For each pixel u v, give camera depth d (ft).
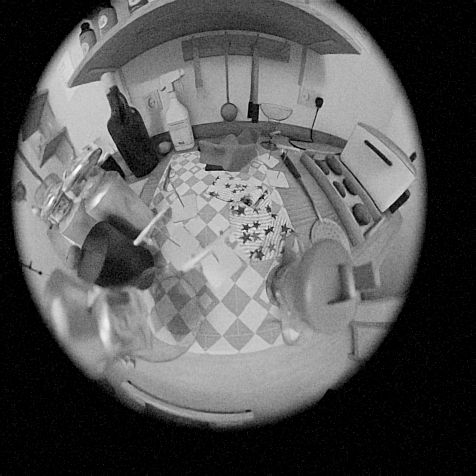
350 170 0.790
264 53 0.627
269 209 0.631
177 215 0.664
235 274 0.447
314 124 1.211
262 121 1.296
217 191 0.765
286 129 1.324
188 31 0.435
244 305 0.355
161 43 0.498
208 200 0.737
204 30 0.462
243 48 0.616
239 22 0.352
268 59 0.696
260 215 0.546
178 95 1.033
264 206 0.653
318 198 0.656
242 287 0.407
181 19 0.260
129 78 0.695
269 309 0.324
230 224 0.589
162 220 0.665
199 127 1.348
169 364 1.006
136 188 0.904
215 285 0.412
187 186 0.846
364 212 0.379
